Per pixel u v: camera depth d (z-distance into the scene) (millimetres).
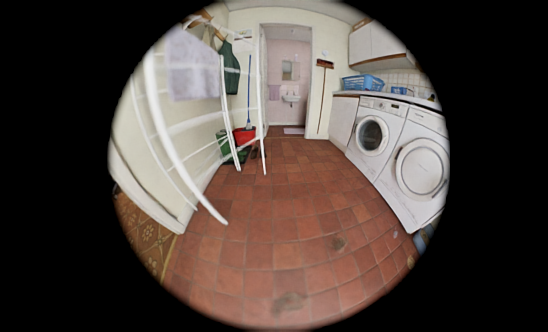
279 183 848
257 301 175
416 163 290
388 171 564
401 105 349
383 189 605
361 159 920
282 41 1337
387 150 571
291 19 551
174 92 179
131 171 146
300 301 175
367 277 186
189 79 229
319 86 1230
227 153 1045
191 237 387
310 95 1321
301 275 290
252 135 1391
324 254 370
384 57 363
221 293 175
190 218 495
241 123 1522
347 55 855
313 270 305
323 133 1713
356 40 544
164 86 256
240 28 600
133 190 142
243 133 1340
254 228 517
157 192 287
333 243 413
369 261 258
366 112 753
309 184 832
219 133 967
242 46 799
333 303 133
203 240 396
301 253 393
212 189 757
